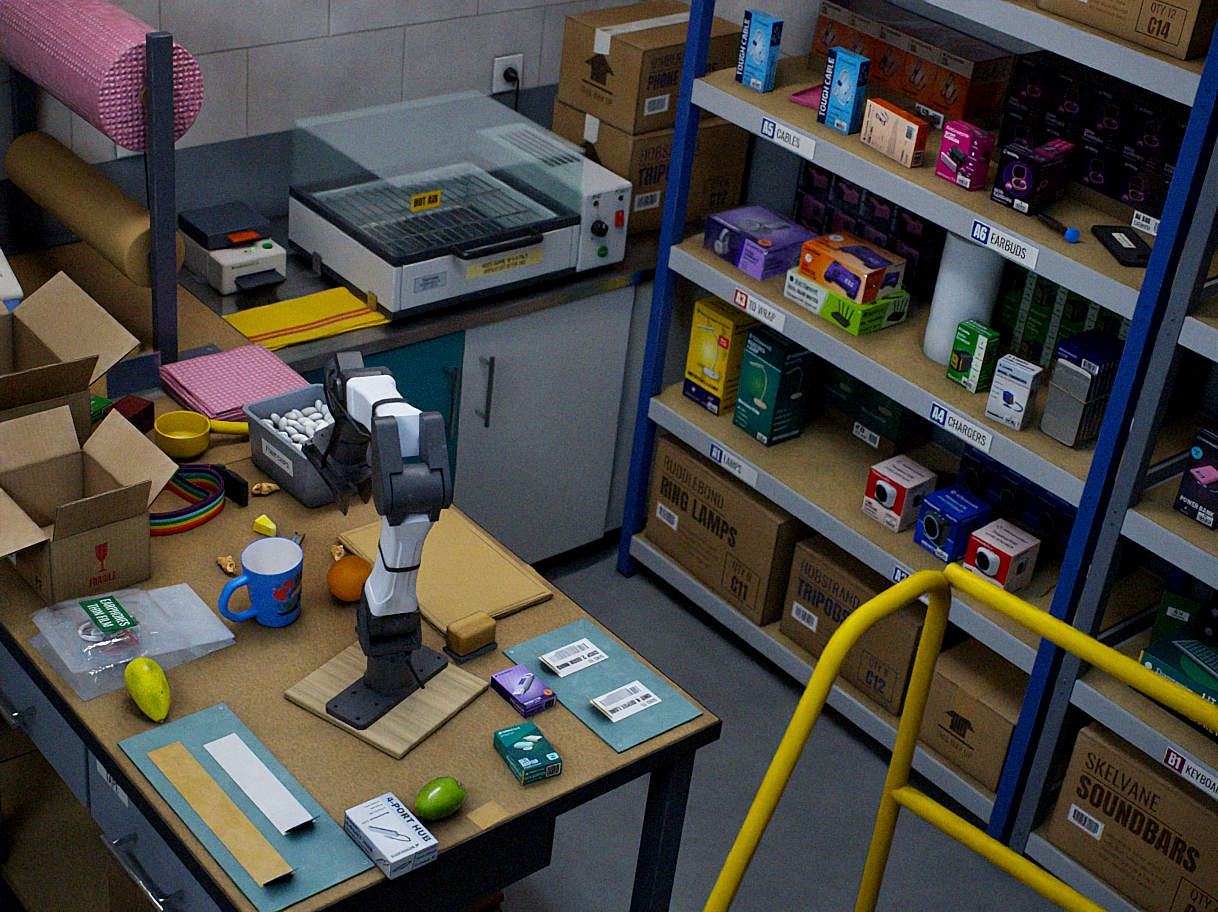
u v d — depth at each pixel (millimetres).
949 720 3704
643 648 4161
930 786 3848
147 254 3212
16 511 2634
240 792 2356
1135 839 3389
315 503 2945
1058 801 3507
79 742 2517
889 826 2151
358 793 2384
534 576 2853
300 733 2474
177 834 2288
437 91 4193
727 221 3912
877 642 3826
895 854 3656
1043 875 2017
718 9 4295
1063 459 3316
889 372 3545
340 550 2828
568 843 3584
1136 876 3411
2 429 2728
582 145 4192
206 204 3926
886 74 3730
